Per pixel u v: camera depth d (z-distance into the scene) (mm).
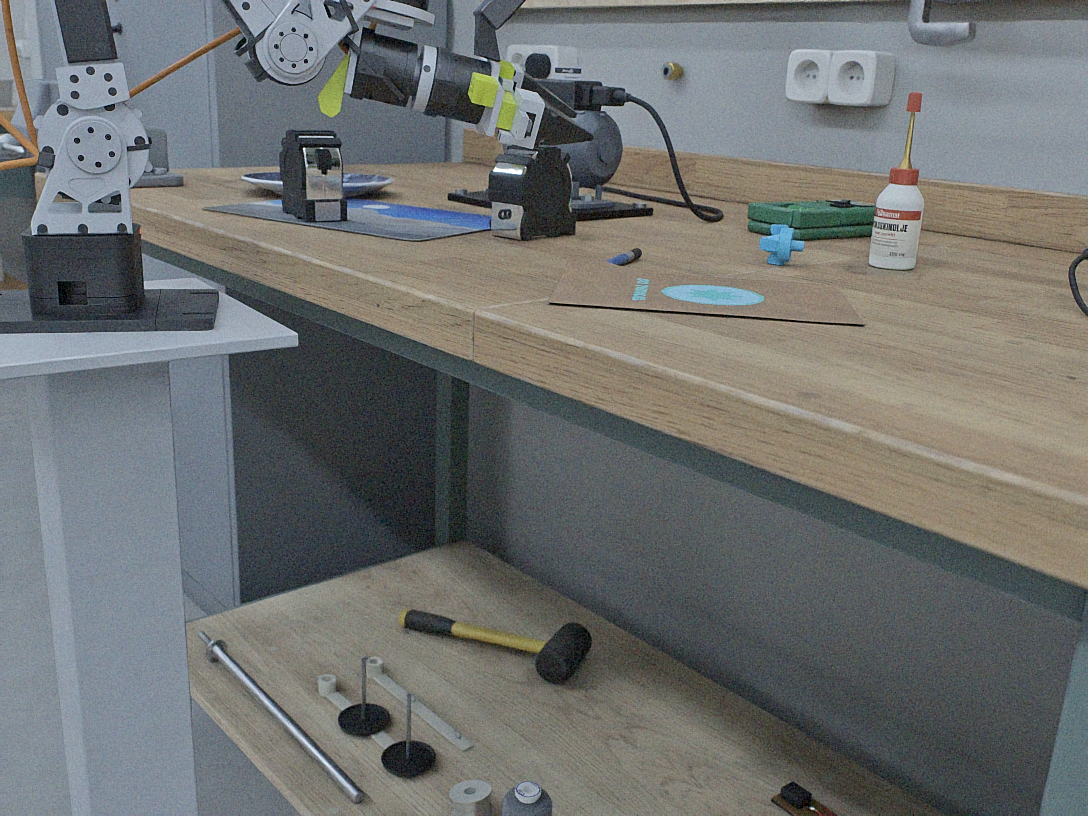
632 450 1780
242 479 1900
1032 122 1196
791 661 1594
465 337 760
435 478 2194
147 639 986
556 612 1804
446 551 2014
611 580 1876
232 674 1559
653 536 1776
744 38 1473
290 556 2009
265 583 1988
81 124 844
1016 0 1188
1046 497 457
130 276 892
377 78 935
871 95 1293
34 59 3137
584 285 833
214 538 2006
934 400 576
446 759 1408
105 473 921
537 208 1059
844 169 1339
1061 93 1168
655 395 626
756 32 1456
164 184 1360
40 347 820
